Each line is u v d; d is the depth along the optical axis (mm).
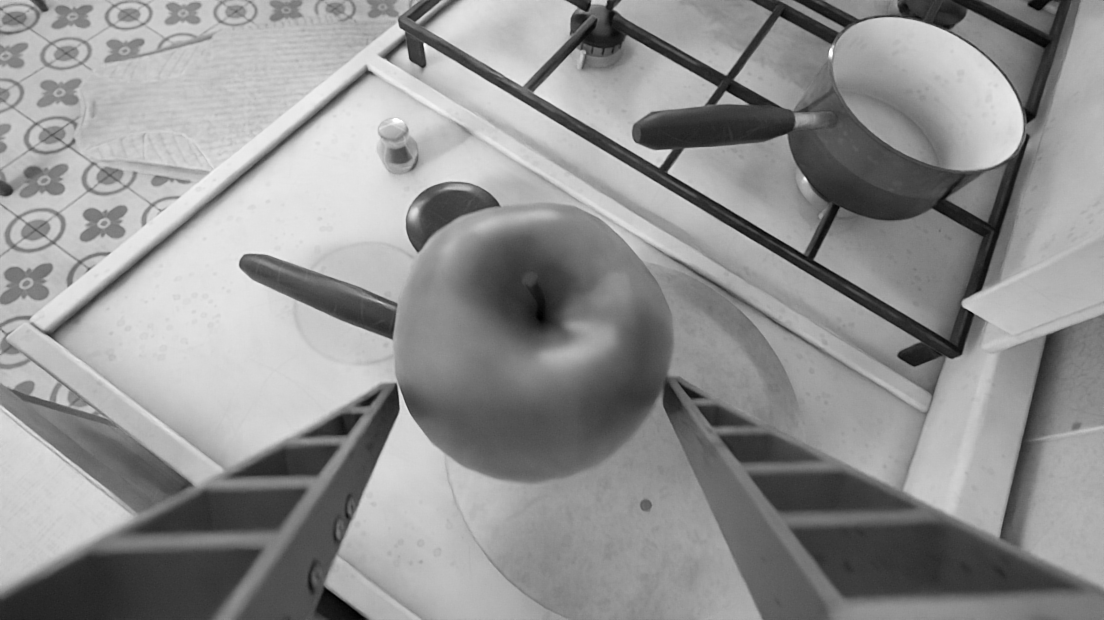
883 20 396
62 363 325
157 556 73
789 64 524
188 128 1383
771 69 518
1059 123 418
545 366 107
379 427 118
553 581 297
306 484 88
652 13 528
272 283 344
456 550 319
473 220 121
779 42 535
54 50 1434
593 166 444
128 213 1278
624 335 114
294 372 347
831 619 62
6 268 1191
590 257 121
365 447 108
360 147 422
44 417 319
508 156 435
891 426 386
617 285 118
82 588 72
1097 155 350
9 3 1476
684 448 120
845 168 377
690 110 319
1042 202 375
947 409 371
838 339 401
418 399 113
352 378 351
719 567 306
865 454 375
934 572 81
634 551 298
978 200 484
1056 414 357
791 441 103
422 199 382
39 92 1377
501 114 454
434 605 306
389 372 355
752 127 332
